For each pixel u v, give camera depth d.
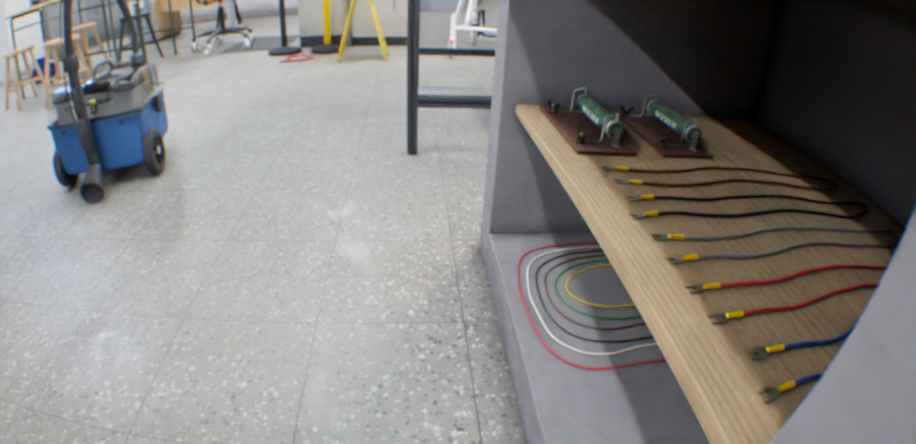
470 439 0.665
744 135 0.799
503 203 0.976
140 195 1.317
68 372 0.683
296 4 6.193
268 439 0.640
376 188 1.395
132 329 0.813
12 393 0.598
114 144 1.304
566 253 0.948
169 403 0.672
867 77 0.559
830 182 0.624
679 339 0.327
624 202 0.526
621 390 0.632
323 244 1.124
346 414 0.697
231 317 0.876
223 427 0.648
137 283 0.942
